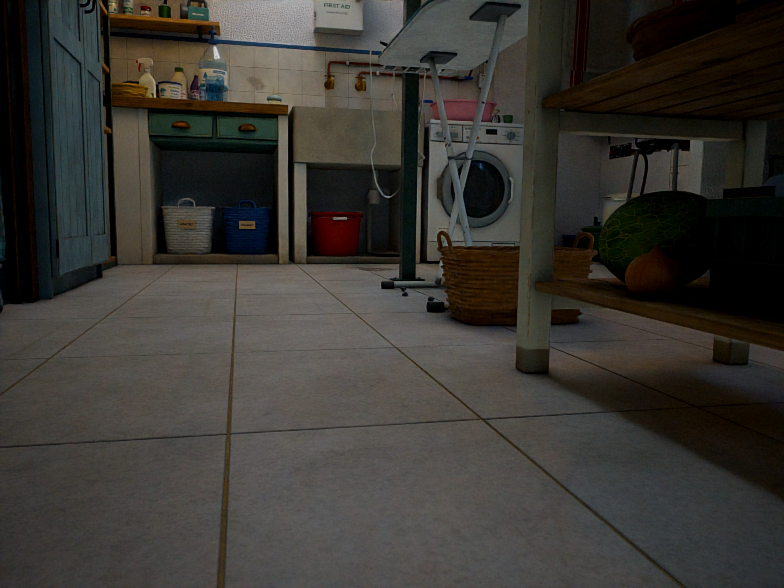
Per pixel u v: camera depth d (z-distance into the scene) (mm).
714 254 835
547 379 1104
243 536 545
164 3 3880
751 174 1196
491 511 599
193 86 4016
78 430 808
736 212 780
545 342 1141
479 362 1229
